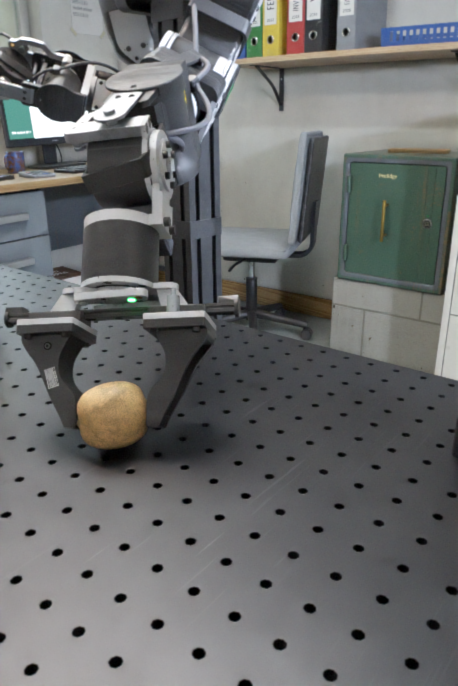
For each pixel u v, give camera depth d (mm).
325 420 428
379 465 371
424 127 2268
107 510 332
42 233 2207
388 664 233
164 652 241
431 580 276
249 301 2563
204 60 516
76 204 3070
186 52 519
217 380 497
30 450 398
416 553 294
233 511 330
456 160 1848
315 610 264
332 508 331
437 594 268
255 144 2781
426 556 292
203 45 580
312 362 530
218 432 414
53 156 2783
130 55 805
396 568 285
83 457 385
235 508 332
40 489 352
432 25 1882
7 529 316
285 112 2628
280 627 252
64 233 3049
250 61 2327
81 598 269
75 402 388
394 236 2062
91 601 268
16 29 2794
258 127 2741
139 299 391
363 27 2076
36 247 2200
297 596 269
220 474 365
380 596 269
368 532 311
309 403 454
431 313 2072
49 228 2966
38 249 2209
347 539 306
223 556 295
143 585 277
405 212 2010
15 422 431
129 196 416
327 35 2150
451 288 1771
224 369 518
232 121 2821
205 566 289
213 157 778
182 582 279
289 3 2151
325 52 2122
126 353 557
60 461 381
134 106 421
